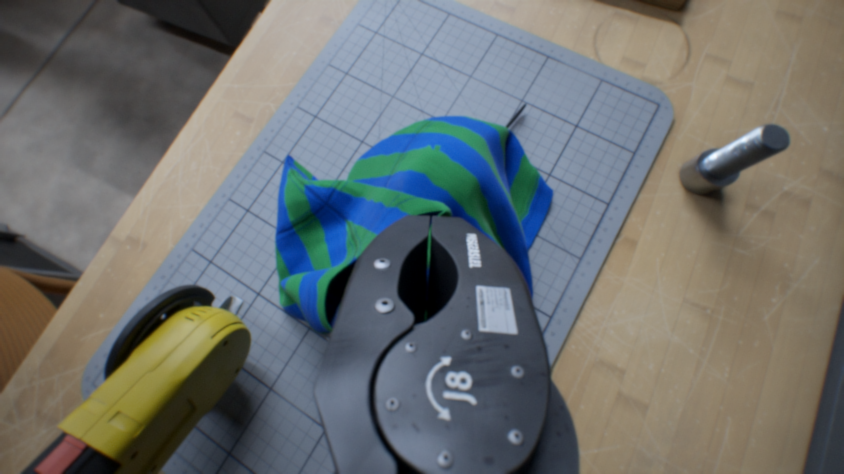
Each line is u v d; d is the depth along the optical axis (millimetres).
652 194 276
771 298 252
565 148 286
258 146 305
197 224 291
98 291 286
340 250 253
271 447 247
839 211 263
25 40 1593
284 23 339
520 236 241
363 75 316
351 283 119
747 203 269
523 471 82
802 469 226
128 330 190
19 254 1124
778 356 243
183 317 208
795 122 282
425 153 221
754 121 285
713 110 289
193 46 1524
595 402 243
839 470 207
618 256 266
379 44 323
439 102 304
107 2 1616
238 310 272
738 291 254
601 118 291
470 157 221
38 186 1405
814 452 223
